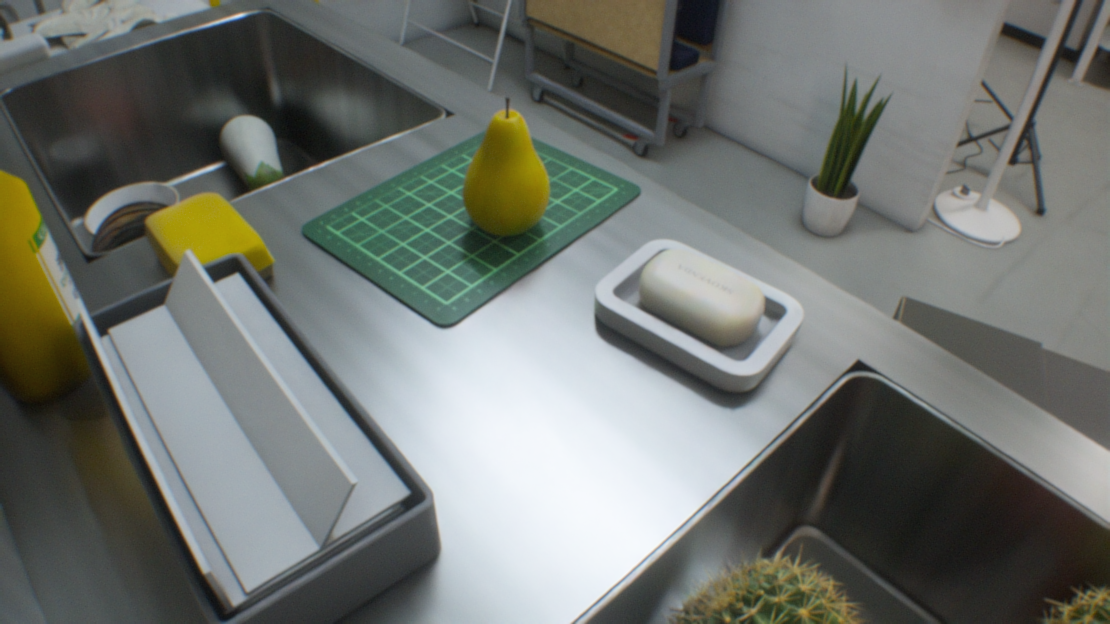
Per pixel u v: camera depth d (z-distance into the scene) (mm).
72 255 552
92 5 1187
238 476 361
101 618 341
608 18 2162
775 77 2248
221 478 359
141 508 390
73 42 1101
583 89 2729
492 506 405
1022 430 459
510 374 479
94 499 391
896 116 2010
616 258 573
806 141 2274
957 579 503
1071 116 2867
